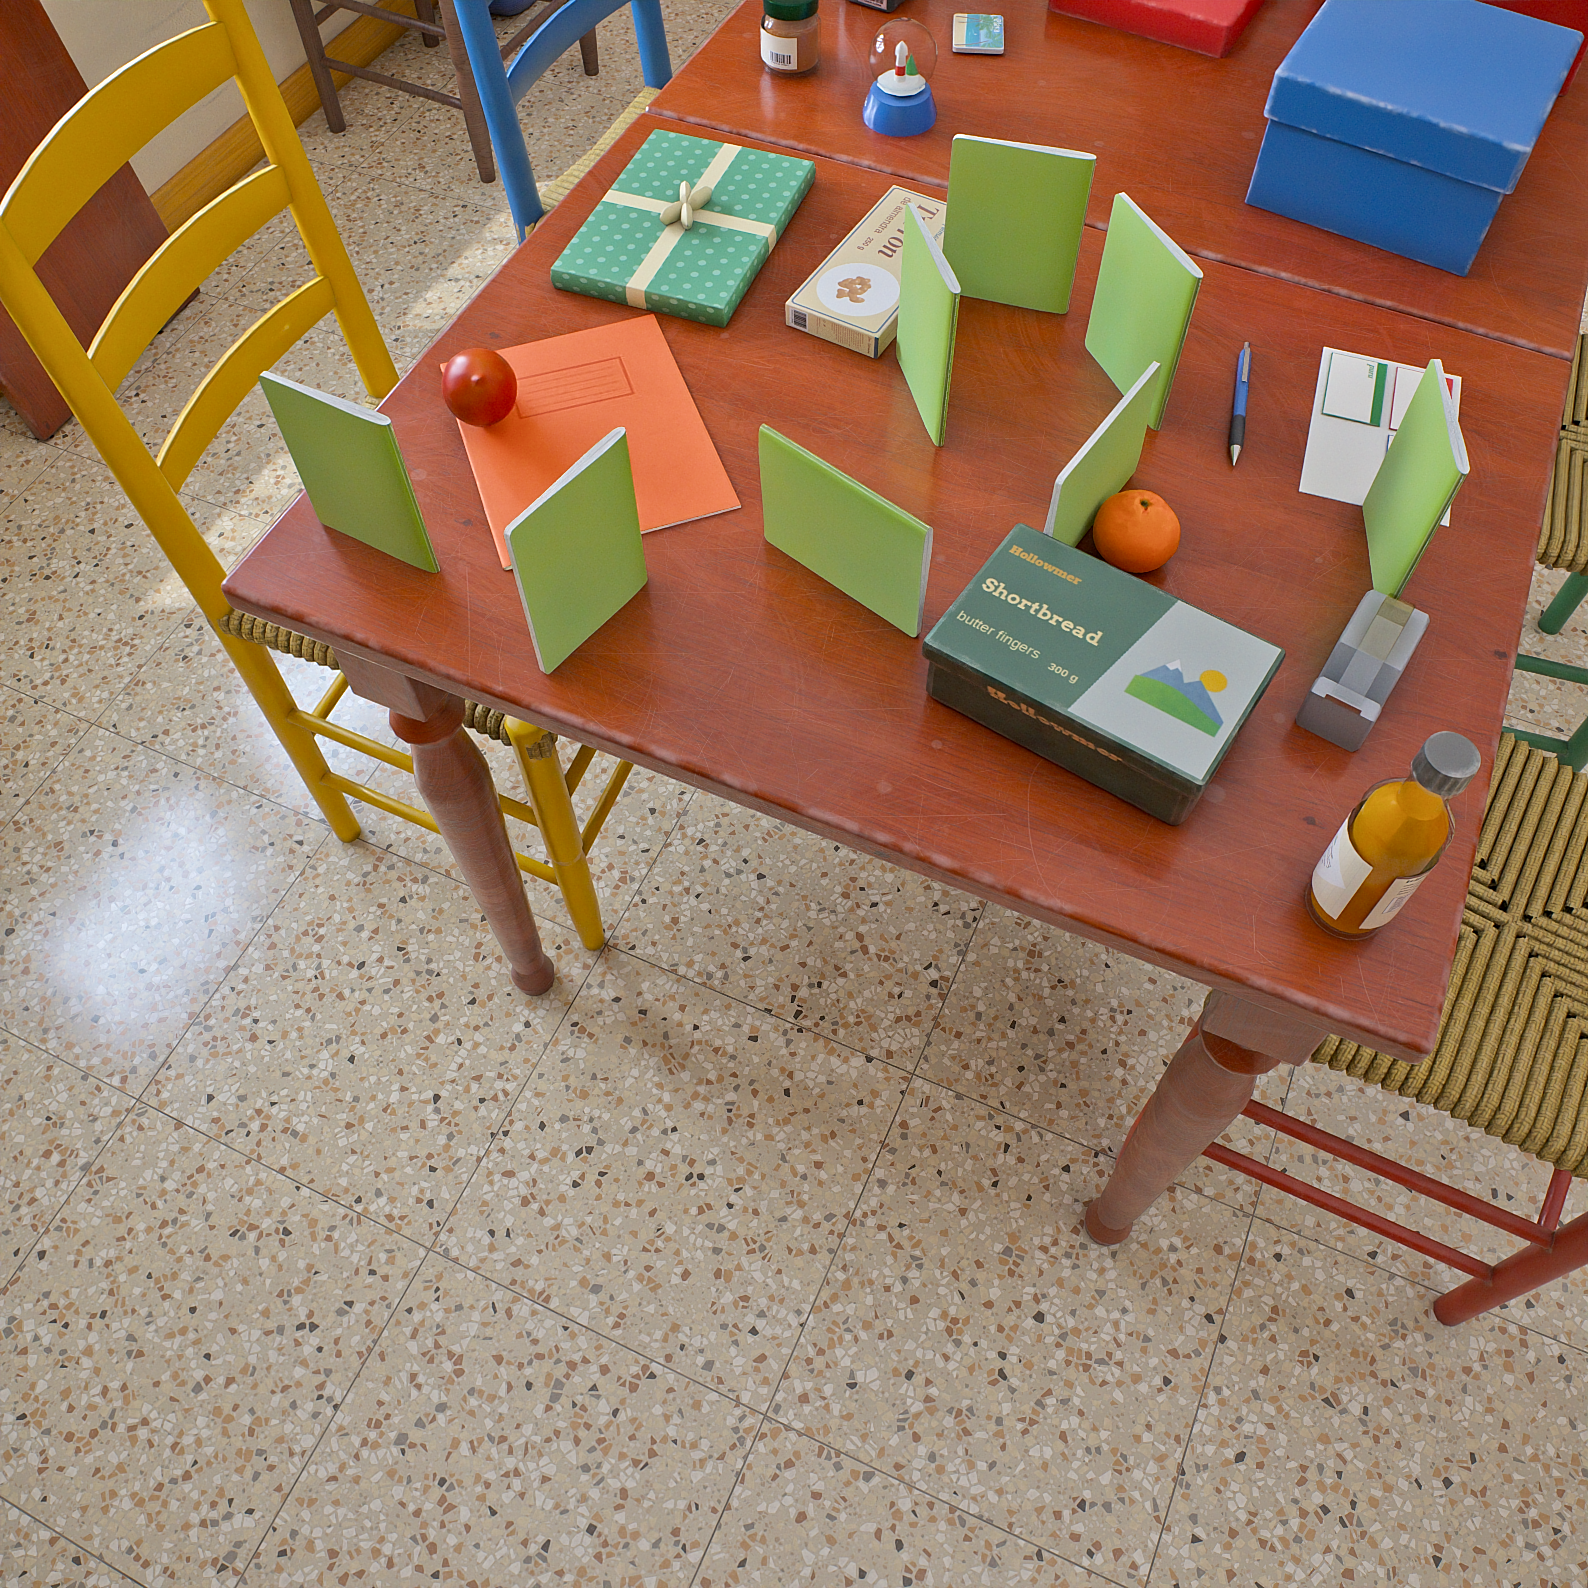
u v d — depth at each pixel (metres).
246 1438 1.355
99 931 1.662
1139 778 0.827
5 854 1.721
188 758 1.798
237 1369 1.390
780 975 1.626
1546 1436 1.344
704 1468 1.340
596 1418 1.365
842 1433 1.357
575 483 0.825
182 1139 1.522
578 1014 1.601
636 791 1.765
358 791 1.593
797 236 1.167
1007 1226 1.466
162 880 1.700
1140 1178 1.243
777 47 1.272
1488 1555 1.288
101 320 2.146
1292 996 0.790
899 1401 1.372
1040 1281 1.434
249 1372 1.389
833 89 1.289
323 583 0.962
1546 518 1.394
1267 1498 1.319
